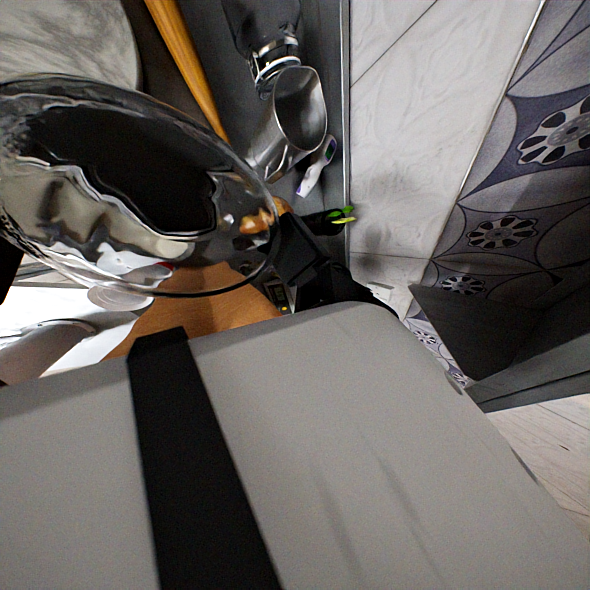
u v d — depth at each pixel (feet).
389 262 1.428
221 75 0.808
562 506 1.488
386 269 1.500
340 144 1.074
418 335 1.671
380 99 0.864
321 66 0.906
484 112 0.647
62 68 0.556
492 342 0.716
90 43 0.559
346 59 0.829
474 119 0.675
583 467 1.141
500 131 0.644
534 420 1.223
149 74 0.704
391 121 0.881
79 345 1.467
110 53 0.586
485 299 0.971
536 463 1.438
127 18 0.570
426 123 0.785
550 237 0.696
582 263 0.671
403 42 0.702
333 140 1.043
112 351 0.402
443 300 1.041
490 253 0.875
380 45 0.757
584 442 1.046
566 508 1.466
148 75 0.704
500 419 1.469
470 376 0.611
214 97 0.781
